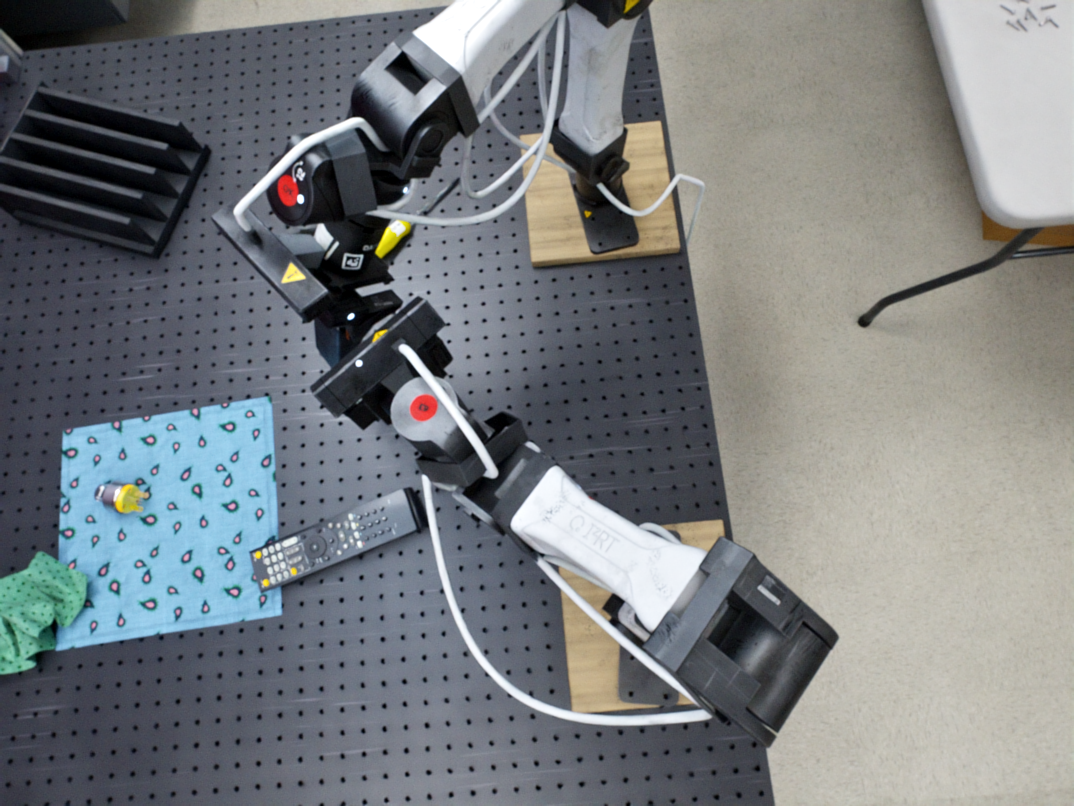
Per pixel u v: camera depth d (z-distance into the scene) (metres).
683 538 0.903
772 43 2.176
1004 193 1.187
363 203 0.613
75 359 1.029
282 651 0.904
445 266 1.043
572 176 1.043
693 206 2.036
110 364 1.024
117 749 0.881
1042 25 1.268
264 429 0.986
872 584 1.731
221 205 1.089
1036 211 1.176
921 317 1.913
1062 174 1.192
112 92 1.157
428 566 0.925
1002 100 1.236
